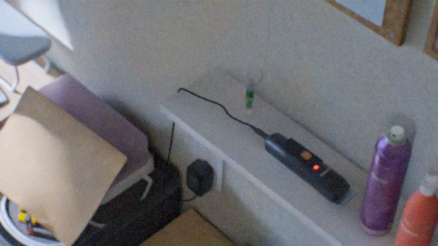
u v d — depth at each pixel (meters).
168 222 2.057
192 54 1.760
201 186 1.891
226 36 1.652
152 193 1.946
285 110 1.634
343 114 1.524
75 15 2.016
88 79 2.121
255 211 1.877
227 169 1.875
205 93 1.649
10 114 2.084
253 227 1.914
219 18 1.641
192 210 2.035
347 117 1.520
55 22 2.100
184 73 1.813
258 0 1.537
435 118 1.374
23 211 1.905
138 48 1.893
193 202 2.048
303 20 1.480
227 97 1.645
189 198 2.053
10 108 2.096
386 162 1.334
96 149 1.883
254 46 1.607
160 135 2.006
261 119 1.611
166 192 1.981
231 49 1.661
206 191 1.919
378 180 1.366
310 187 1.511
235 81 1.673
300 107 1.598
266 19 1.547
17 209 1.944
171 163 2.033
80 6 1.980
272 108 1.631
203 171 1.884
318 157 1.509
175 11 1.730
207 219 2.040
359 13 1.361
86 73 2.113
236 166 1.545
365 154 1.534
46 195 1.906
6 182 1.943
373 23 1.352
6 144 1.987
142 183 2.006
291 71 1.567
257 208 1.865
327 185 1.476
